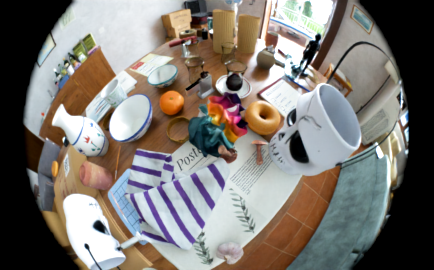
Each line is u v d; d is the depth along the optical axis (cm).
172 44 49.2
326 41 85.2
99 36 73.3
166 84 34.9
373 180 27.9
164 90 38.2
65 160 23.9
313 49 29.2
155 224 18.8
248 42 43.7
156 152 28.1
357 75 75.3
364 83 69.6
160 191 22.4
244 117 32.9
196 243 19.1
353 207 36.5
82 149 18.0
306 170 16.8
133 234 18.3
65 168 22.3
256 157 28.1
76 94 72.9
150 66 45.9
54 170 18.1
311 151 13.7
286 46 211.1
